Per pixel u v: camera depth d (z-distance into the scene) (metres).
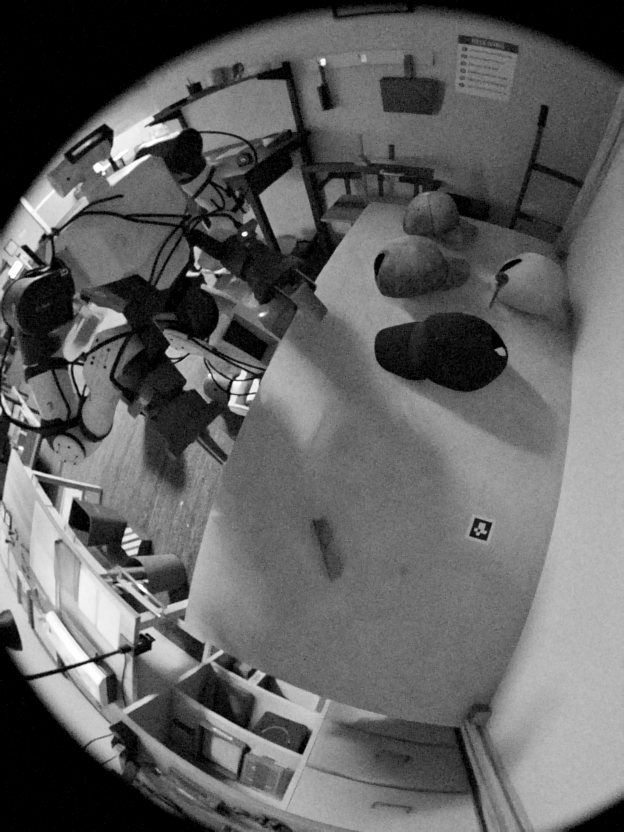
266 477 0.591
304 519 0.565
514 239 0.781
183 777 0.220
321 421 0.621
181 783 0.198
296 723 0.696
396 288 0.662
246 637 0.492
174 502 1.317
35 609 0.420
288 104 0.750
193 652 1.077
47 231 1.049
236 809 0.197
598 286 0.527
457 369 0.562
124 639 0.448
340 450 0.602
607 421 0.440
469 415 0.613
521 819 0.109
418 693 0.451
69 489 1.241
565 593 0.402
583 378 0.569
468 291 0.710
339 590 0.524
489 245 0.768
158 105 0.533
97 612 0.469
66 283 0.216
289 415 0.628
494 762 0.264
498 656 0.467
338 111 0.801
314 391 0.641
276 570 0.537
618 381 0.422
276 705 0.731
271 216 1.612
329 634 0.497
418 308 0.696
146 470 1.372
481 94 0.578
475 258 0.749
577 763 0.142
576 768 0.136
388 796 0.363
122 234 0.256
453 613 0.502
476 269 0.735
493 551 0.534
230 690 0.737
